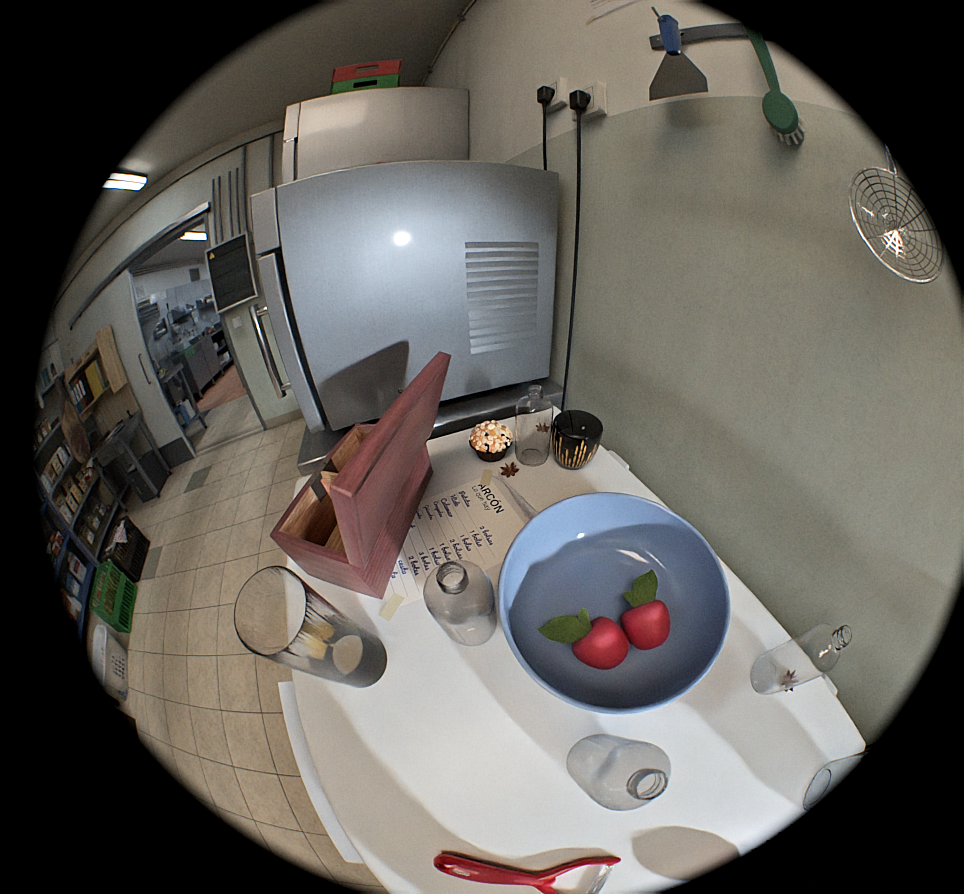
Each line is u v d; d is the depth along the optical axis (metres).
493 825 0.082
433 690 0.205
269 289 0.322
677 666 0.187
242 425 2.152
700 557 0.256
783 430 0.255
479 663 0.233
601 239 0.438
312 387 0.475
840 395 0.168
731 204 0.205
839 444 0.179
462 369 0.592
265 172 0.903
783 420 0.253
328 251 0.340
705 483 0.399
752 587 0.319
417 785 0.115
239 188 0.853
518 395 0.679
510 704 0.197
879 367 0.109
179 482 1.416
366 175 0.289
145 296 1.383
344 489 0.153
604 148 0.318
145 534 0.888
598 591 0.289
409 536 0.361
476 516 0.392
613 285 0.461
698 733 0.136
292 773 0.289
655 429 0.480
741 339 0.281
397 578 0.309
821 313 0.164
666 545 0.301
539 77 0.296
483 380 0.631
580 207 0.444
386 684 0.203
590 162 0.363
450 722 0.178
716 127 0.143
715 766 0.093
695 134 0.176
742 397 0.305
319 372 0.449
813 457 0.217
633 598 0.243
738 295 0.261
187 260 2.317
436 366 0.298
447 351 0.553
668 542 0.299
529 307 0.574
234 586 0.905
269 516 1.318
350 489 0.155
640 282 0.404
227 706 0.395
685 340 0.368
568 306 0.602
